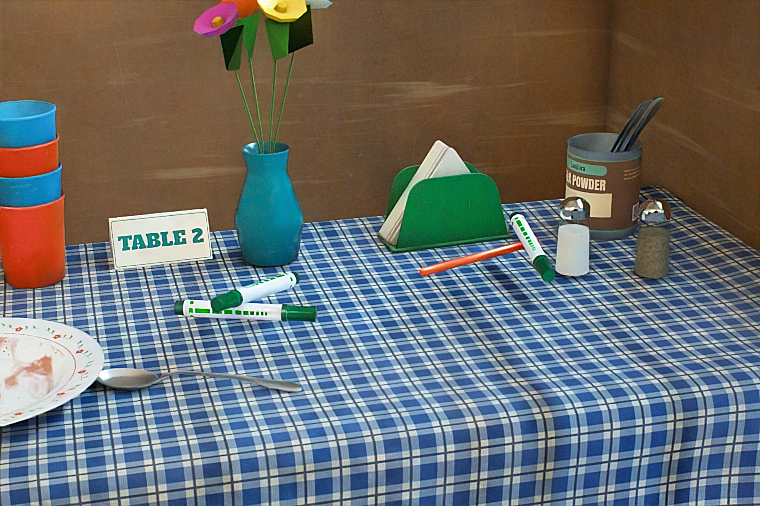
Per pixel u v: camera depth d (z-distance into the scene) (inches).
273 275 56.73
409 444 42.87
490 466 43.79
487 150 78.04
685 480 46.31
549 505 45.16
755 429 45.94
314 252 59.33
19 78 69.83
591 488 45.32
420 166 60.24
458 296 54.22
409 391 45.83
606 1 76.74
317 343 49.96
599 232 60.21
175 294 54.82
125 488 40.75
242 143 74.12
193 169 73.91
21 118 52.69
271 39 53.57
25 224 54.28
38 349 48.40
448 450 43.17
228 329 51.32
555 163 79.45
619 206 59.83
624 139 59.51
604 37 77.48
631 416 44.66
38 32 69.28
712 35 65.66
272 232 56.64
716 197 66.92
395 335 50.57
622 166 59.18
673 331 50.56
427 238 59.42
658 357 48.24
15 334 49.23
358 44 73.87
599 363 47.85
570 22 76.62
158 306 53.62
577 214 54.82
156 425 43.66
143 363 48.47
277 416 44.03
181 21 70.96
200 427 43.34
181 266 57.88
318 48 73.37
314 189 76.13
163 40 71.06
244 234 57.07
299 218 57.38
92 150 72.11
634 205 60.40
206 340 50.36
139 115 72.11
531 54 76.68
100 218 73.52
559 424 44.07
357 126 75.49
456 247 59.74
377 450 42.62
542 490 44.82
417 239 59.27
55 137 54.71
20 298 54.62
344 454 42.37
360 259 58.44
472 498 44.21
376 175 76.80
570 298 53.86
